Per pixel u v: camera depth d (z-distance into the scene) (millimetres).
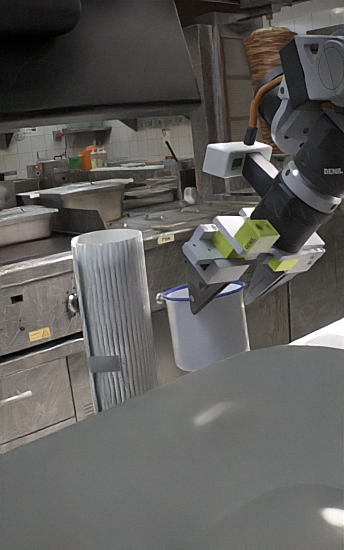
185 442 191
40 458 166
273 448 203
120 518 167
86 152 7088
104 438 179
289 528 173
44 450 168
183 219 2212
